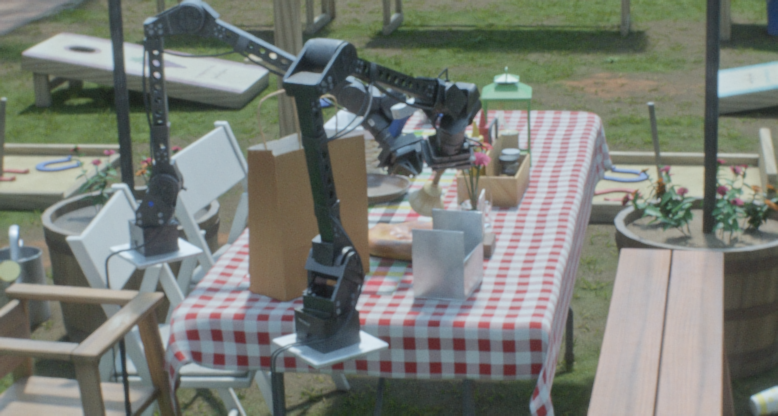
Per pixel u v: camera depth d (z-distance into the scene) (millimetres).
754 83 8075
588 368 4901
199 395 4788
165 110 3584
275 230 3335
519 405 4651
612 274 5725
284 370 3285
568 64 9246
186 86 8409
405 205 4002
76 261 4975
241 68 8856
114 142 7741
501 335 3181
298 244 3355
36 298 3528
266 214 3358
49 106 8624
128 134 5088
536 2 11333
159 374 3536
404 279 3473
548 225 3805
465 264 3312
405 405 4643
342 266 3043
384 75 3106
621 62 9246
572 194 4039
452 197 4062
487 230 3790
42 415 3411
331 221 3027
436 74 9080
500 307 3289
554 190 4091
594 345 5080
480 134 4091
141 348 3708
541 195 4055
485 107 4274
